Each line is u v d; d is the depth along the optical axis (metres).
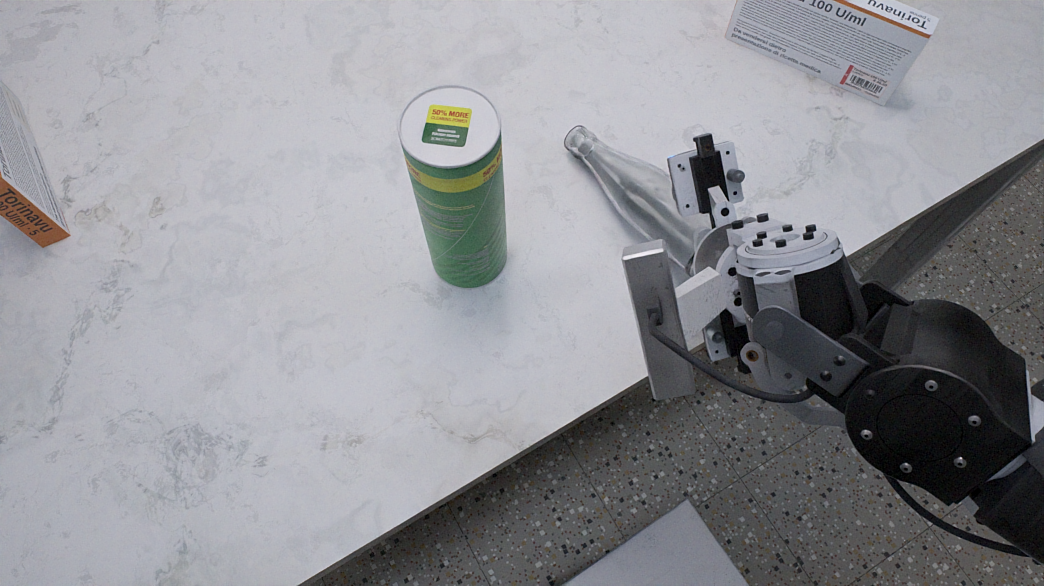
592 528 1.286
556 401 0.558
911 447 0.341
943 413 0.327
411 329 0.581
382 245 0.613
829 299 0.362
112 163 0.643
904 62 0.641
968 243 1.557
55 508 0.516
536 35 0.720
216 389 0.556
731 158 0.489
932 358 0.331
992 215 1.589
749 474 1.334
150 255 0.604
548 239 0.620
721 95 0.692
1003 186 0.876
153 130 0.659
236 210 0.625
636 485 1.321
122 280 0.594
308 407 0.552
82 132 0.657
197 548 0.506
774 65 0.710
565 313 0.590
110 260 0.602
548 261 0.610
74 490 0.521
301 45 0.707
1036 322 1.480
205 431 0.542
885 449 0.348
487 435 0.545
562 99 0.685
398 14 0.727
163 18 0.718
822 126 0.678
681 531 0.833
